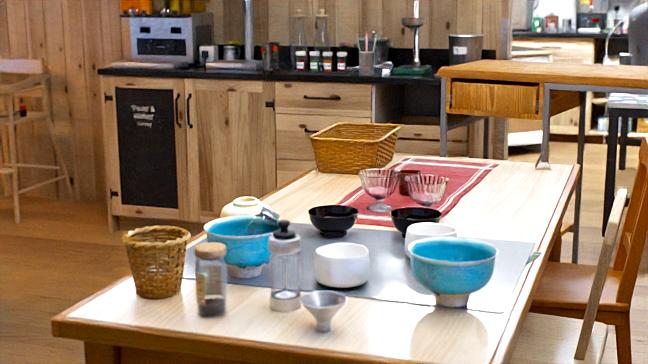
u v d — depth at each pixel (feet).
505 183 9.520
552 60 24.909
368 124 10.879
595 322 8.400
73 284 14.170
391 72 15.330
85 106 18.884
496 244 7.371
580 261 15.094
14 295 13.705
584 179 20.984
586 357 7.644
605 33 24.249
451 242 6.282
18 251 15.876
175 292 6.282
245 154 15.757
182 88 15.864
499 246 7.317
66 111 19.056
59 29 18.702
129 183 16.618
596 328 8.259
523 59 23.069
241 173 15.856
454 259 6.289
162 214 16.517
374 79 14.687
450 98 13.144
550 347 7.852
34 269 14.903
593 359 7.604
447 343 5.447
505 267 6.799
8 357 11.491
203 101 15.802
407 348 5.380
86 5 18.388
